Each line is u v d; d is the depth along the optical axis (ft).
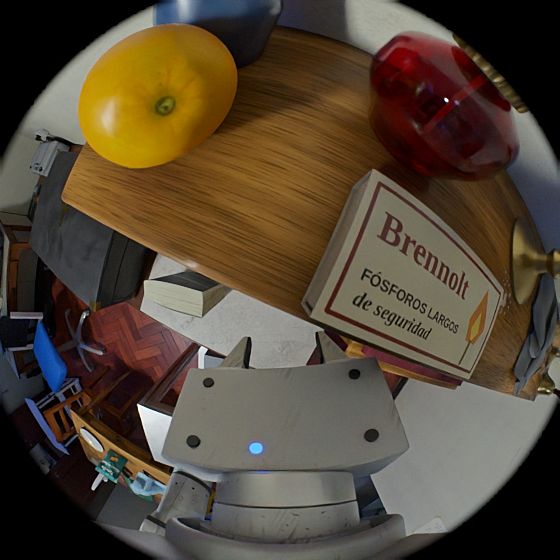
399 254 0.223
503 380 0.359
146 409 1.566
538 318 0.310
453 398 2.727
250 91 0.259
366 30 0.176
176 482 1.053
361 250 0.221
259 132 0.270
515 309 0.328
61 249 0.968
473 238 0.299
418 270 0.226
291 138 0.273
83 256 0.988
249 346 0.507
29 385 3.050
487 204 0.293
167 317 1.606
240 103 0.261
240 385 0.317
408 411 3.739
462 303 0.235
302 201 0.284
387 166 0.281
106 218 0.272
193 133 0.166
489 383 0.350
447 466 1.763
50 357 2.303
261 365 1.673
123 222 0.275
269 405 0.279
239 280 0.292
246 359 0.462
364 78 0.258
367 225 0.219
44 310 3.579
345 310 0.227
